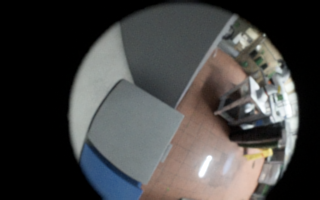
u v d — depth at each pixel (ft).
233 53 8.623
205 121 4.179
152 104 1.291
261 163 5.059
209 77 5.123
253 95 2.167
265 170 4.260
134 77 1.668
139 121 1.170
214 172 3.628
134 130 1.116
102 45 0.451
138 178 0.933
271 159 4.483
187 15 0.325
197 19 0.342
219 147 4.056
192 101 4.249
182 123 3.818
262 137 2.310
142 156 1.055
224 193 3.404
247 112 4.320
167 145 1.206
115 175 0.812
